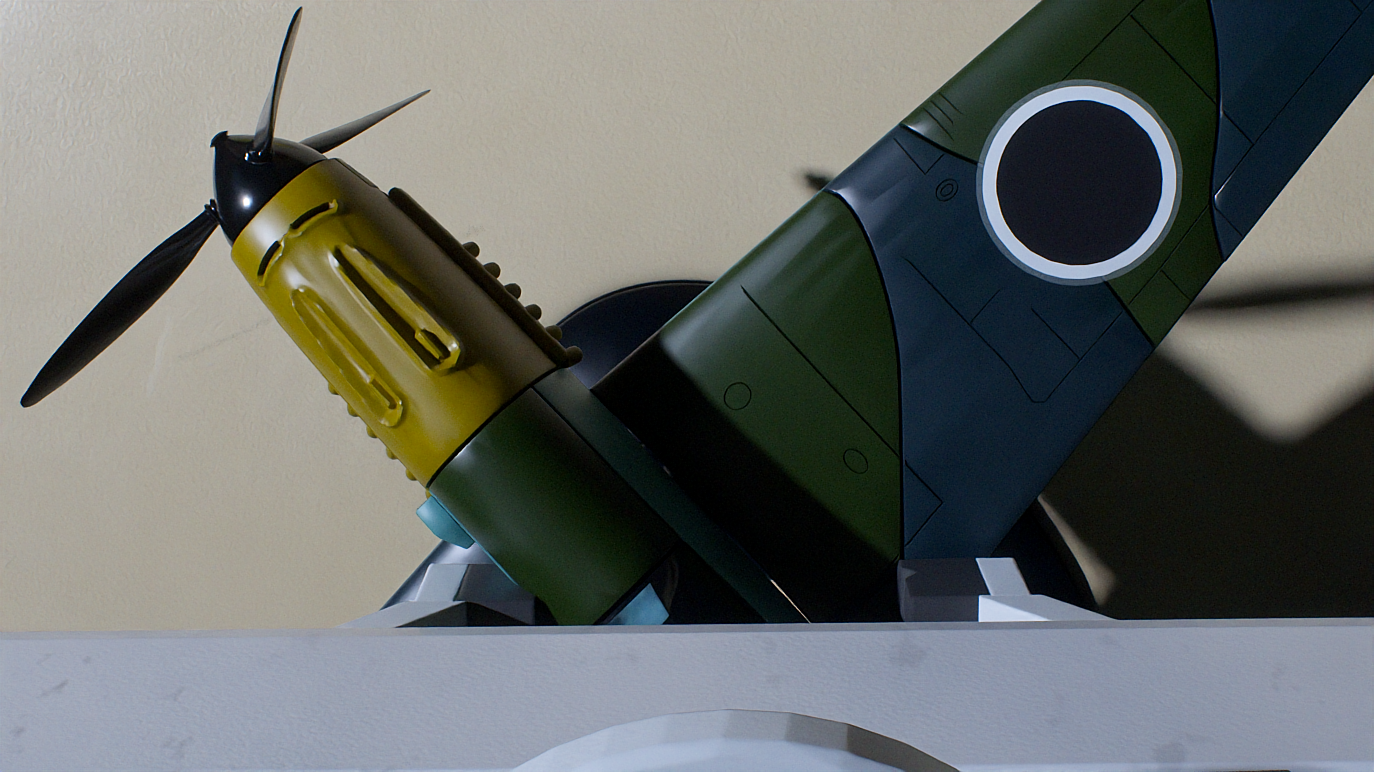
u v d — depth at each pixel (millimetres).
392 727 185
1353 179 318
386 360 244
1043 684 192
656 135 332
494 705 189
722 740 147
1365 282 319
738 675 195
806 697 190
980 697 189
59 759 179
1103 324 253
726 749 147
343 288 246
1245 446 324
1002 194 252
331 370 249
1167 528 326
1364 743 178
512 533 242
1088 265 252
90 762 179
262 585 347
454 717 187
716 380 261
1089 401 255
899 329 256
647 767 147
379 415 246
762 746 147
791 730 149
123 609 350
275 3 338
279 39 339
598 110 333
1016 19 323
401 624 233
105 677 197
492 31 334
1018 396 256
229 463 346
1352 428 321
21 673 198
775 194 330
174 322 345
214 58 340
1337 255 319
